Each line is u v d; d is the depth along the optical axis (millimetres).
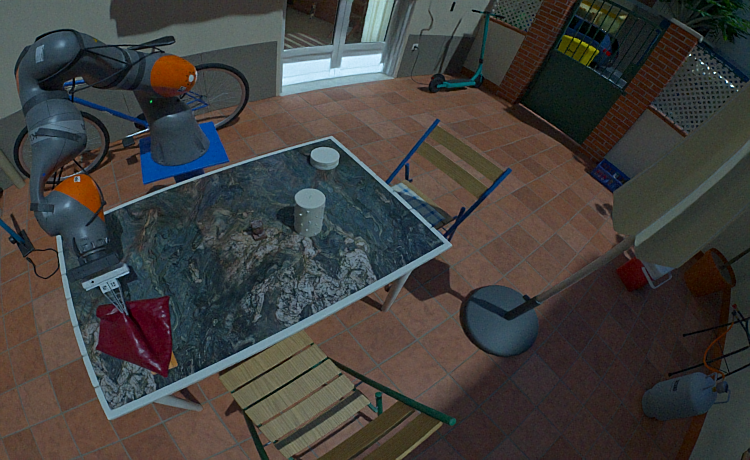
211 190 973
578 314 1745
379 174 2211
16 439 733
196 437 1042
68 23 1103
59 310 1213
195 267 799
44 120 425
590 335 1657
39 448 761
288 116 2502
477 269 1836
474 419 1281
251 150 2165
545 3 2413
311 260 877
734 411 991
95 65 489
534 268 1915
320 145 1198
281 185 1034
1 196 1515
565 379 1457
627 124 2508
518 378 1439
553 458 1162
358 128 2534
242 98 2120
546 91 3176
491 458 1159
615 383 1461
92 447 871
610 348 1615
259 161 1091
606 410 1345
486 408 1322
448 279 1760
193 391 1168
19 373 944
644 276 1791
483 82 3700
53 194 486
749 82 350
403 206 1064
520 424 1280
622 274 1979
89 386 1043
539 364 1501
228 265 822
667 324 1801
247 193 989
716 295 2134
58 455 780
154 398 573
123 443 933
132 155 1965
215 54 1984
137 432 985
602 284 1935
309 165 1116
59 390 978
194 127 1019
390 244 956
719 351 1610
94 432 918
